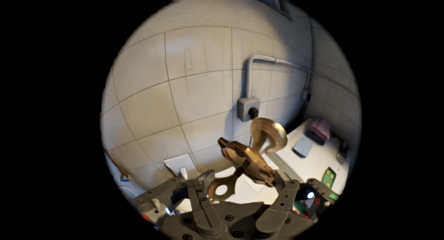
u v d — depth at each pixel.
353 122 0.272
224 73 0.285
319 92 0.560
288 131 0.812
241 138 0.492
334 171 0.230
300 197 0.050
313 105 0.655
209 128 0.365
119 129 0.165
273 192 0.273
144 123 0.224
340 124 0.413
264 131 0.122
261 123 0.123
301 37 0.336
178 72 0.218
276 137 0.114
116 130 0.156
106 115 0.107
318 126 0.439
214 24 0.183
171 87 0.228
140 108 0.198
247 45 0.262
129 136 0.201
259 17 0.208
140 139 0.234
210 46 0.219
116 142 0.164
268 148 0.121
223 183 0.094
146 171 0.297
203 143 0.388
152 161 0.297
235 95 0.347
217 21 0.180
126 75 0.125
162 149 0.302
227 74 0.291
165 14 0.090
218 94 0.314
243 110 0.343
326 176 0.246
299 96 0.612
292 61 0.396
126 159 0.213
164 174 0.363
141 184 0.305
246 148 0.079
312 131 0.478
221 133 0.408
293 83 0.492
